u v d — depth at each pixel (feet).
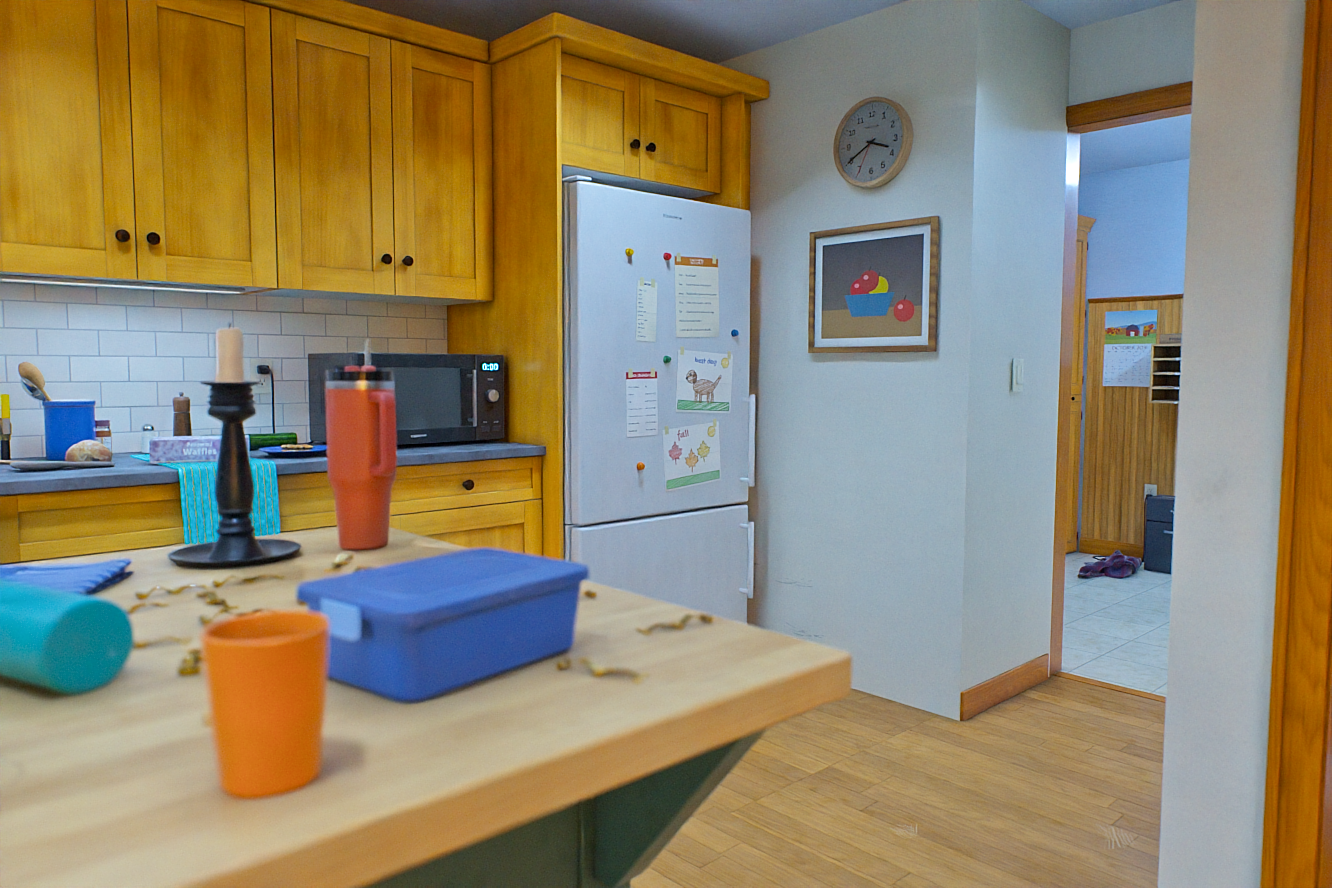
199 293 9.470
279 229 8.938
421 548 4.290
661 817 3.034
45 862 1.561
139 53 8.052
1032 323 10.833
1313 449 4.605
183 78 8.321
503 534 9.807
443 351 11.387
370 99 9.482
